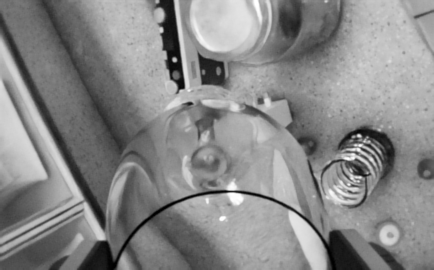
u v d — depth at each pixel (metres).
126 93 0.661
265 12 0.322
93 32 0.663
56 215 0.408
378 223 0.502
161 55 0.604
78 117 0.670
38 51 0.663
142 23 0.605
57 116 0.642
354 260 0.108
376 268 0.100
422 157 0.453
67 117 0.655
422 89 0.433
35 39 0.668
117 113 0.685
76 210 0.414
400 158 0.466
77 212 0.433
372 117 0.471
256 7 0.315
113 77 0.667
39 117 0.426
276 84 0.523
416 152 0.455
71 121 0.657
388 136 0.467
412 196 0.471
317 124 0.509
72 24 0.684
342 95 0.482
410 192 0.471
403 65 0.436
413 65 0.431
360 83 0.467
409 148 0.458
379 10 0.433
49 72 0.663
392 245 0.485
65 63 0.694
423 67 0.426
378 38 0.442
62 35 0.705
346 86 0.477
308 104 0.508
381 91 0.457
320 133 0.510
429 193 0.459
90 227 0.419
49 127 0.646
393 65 0.442
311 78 0.496
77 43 0.690
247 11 0.324
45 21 0.697
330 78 0.484
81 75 0.707
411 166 0.462
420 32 0.435
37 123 0.427
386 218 0.495
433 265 0.478
